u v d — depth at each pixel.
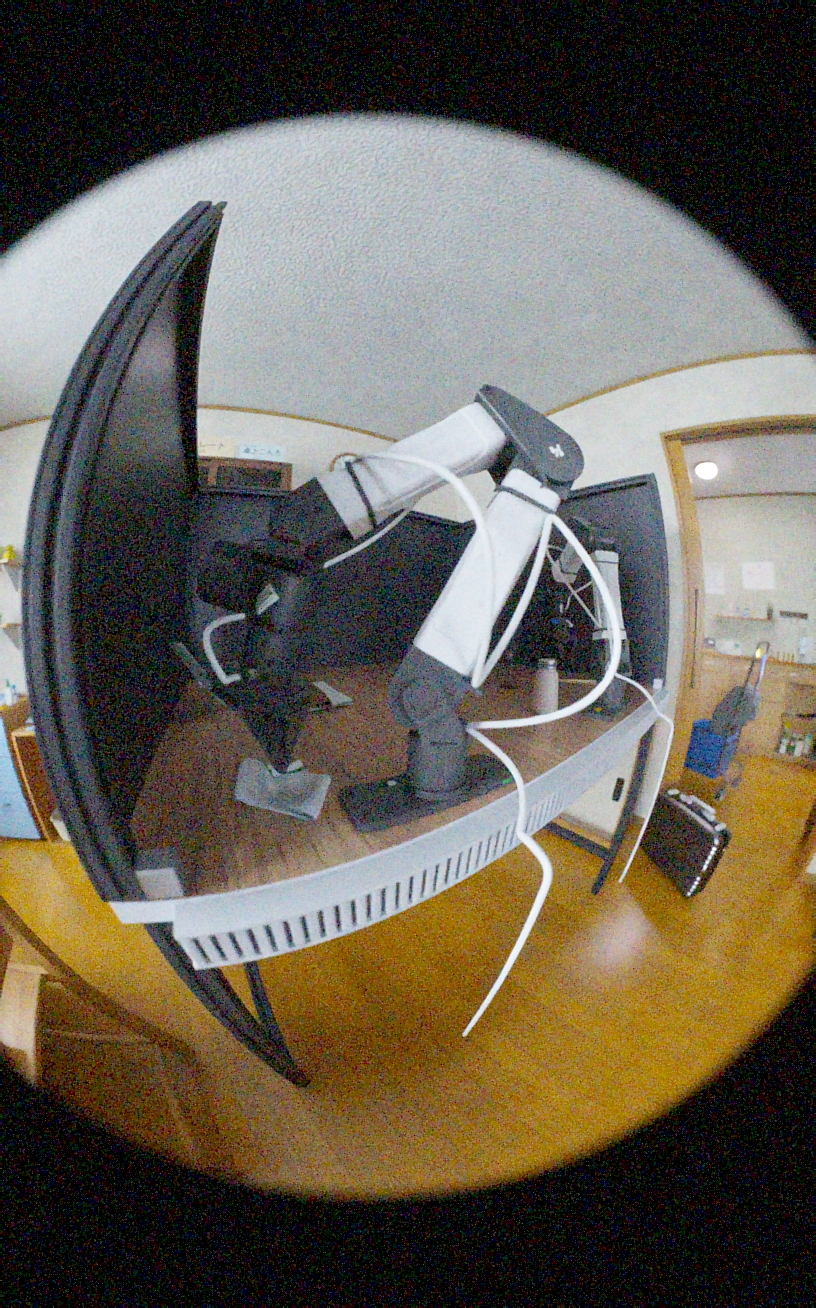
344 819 0.264
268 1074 0.263
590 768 0.339
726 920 0.345
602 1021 0.289
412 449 0.250
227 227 0.262
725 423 0.501
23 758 0.816
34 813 0.837
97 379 0.094
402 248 0.447
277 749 0.313
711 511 1.615
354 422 1.709
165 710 0.487
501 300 0.639
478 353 1.001
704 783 1.227
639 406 0.870
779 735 1.108
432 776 0.278
